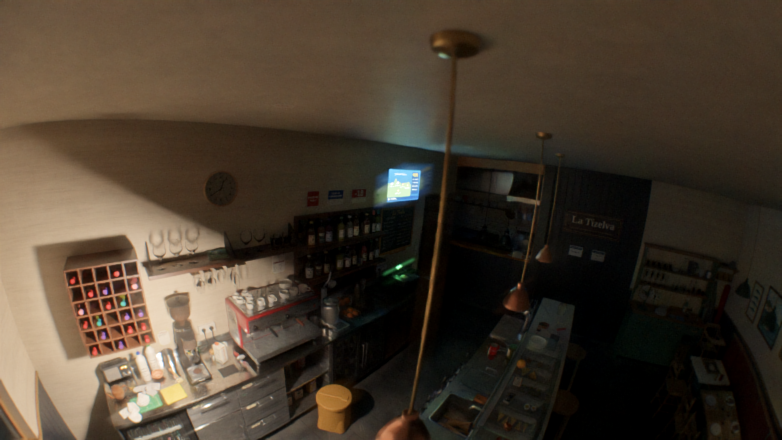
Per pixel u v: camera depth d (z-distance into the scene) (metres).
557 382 1.803
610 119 0.806
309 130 2.558
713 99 0.321
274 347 2.213
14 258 0.848
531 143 1.924
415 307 3.891
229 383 1.835
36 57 0.258
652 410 2.111
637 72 0.400
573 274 4.274
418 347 4.005
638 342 3.147
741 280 1.952
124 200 1.573
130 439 1.152
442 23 0.421
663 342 2.851
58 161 1.126
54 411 0.861
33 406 0.540
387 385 3.175
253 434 2.022
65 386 1.100
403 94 0.977
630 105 0.602
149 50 0.480
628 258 3.647
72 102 0.757
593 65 0.446
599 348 3.737
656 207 3.302
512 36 0.422
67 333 1.212
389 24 0.445
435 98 0.989
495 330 2.918
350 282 3.636
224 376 1.890
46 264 1.101
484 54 0.528
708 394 1.258
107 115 1.234
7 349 0.507
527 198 5.833
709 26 0.144
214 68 0.684
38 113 0.726
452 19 0.401
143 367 1.562
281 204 2.670
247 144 2.284
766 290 1.102
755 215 1.733
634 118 0.706
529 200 5.805
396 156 3.943
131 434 1.172
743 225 2.110
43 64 0.313
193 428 1.629
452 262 5.793
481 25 0.405
